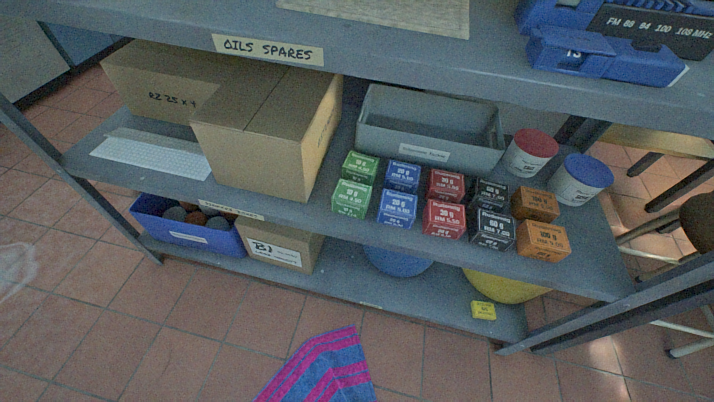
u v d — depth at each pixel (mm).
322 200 605
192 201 606
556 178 631
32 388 780
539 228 536
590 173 590
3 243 1031
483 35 327
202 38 316
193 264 1022
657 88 273
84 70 1736
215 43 316
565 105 280
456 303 835
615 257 558
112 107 1537
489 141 700
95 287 953
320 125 572
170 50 682
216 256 885
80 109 1513
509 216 550
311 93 555
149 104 699
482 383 843
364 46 294
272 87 561
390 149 664
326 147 674
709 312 832
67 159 637
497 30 338
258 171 552
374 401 796
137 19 316
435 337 914
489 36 326
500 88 282
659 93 268
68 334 864
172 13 319
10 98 1378
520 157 647
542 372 870
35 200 1150
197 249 896
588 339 724
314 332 904
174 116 711
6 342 844
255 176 566
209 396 790
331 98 616
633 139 1121
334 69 307
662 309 548
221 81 613
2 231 1059
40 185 1197
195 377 815
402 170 610
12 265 985
